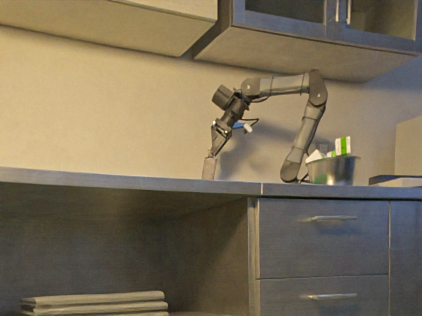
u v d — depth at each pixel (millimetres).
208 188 1416
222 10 1940
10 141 1879
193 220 1820
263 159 2327
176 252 1955
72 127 1968
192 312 1813
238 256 1576
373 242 1697
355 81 2496
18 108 1886
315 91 1892
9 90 1872
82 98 1979
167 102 2123
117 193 1382
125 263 2015
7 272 1834
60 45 1939
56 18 1810
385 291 1729
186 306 1906
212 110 2210
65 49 1947
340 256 1645
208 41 2036
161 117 2115
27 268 1862
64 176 1252
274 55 2156
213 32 2001
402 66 2624
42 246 1880
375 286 1710
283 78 1930
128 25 1865
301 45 2083
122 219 1958
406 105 2651
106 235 1977
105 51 2008
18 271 1849
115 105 2033
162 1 1769
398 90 2624
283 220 1549
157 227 2064
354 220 1660
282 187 1516
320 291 1619
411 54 2258
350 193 1621
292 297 1577
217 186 1427
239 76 2255
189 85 2160
